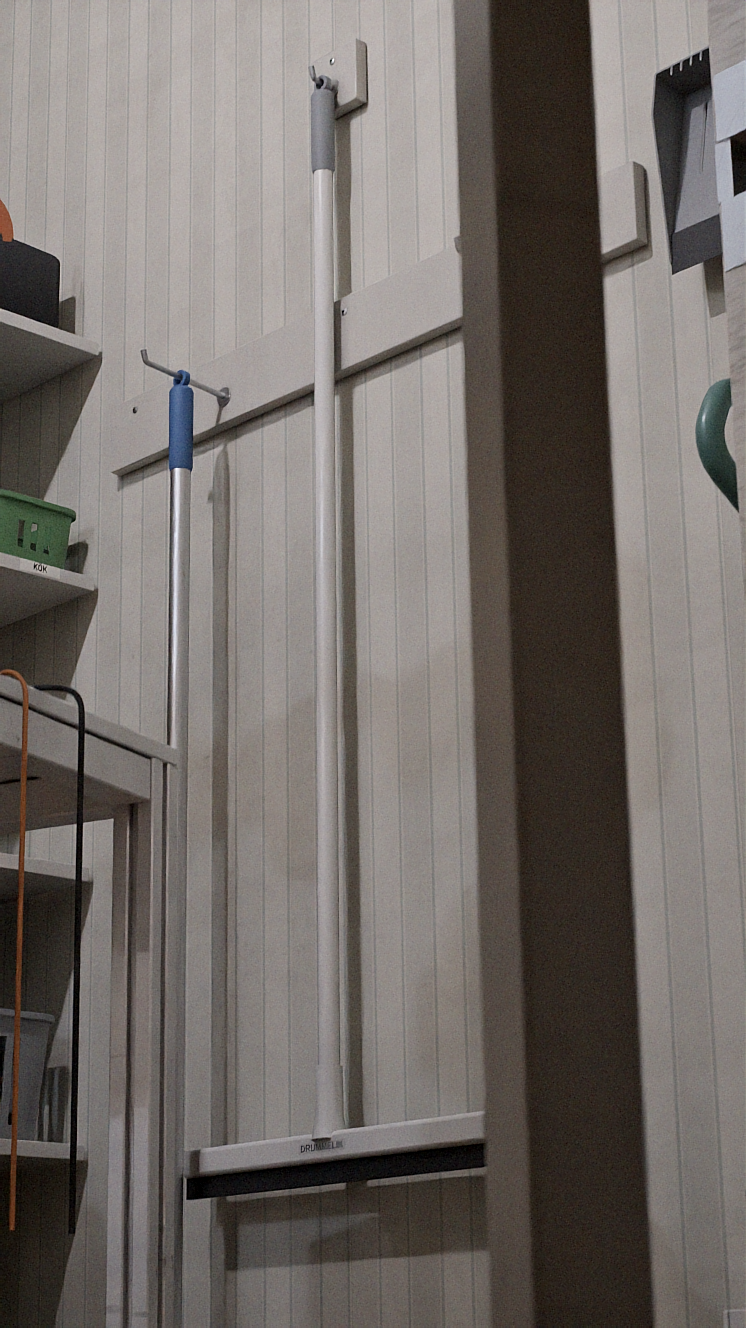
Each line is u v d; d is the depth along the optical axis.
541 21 0.566
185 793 2.731
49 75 3.397
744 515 1.404
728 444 2.366
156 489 3.027
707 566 2.355
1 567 2.973
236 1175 2.605
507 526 0.527
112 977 2.018
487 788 0.525
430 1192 2.459
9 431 3.295
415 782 2.590
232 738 2.826
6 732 1.872
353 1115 2.560
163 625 2.963
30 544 3.039
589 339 0.546
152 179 3.165
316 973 2.644
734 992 2.232
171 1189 1.980
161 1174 1.977
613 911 0.507
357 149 2.870
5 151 3.443
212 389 2.915
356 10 2.923
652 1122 2.272
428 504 2.660
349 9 2.933
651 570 2.406
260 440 2.896
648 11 2.562
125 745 2.021
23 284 3.134
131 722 2.971
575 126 0.561
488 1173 0.507
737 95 1.471
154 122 3.187
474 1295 2.390
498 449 0.535
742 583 2.319
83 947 2.954
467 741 2.546
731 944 2.245
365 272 2.815
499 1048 0.507
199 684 2.890
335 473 2.784
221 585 2.896
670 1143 2.252
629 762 2.378
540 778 0.511
